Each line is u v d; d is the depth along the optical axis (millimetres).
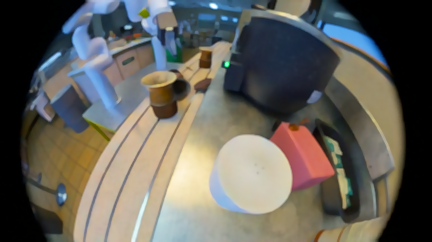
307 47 128
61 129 1020
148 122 322
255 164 122
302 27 101
